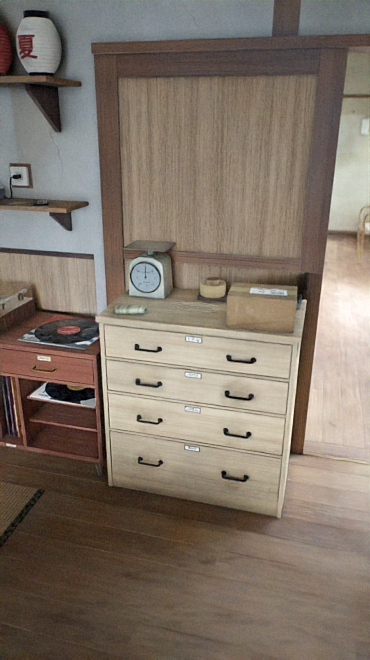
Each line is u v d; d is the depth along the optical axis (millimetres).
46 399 2243
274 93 1938
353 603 1704
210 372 1914
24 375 2170
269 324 1803
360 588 1759
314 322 2205
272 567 1839
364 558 1881
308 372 2295
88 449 2295
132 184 2209
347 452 2486
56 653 1536
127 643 1568
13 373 2186
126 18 2003
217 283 2098
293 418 2398
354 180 7054
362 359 3469
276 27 1882
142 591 1741
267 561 1865
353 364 3395
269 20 1880
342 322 4111
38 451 2304
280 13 1863
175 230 2233
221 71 1947
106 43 2007
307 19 1848
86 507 2118
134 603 1698
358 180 7041
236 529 2011
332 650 1551
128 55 2013
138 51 1987
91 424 2272
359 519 2066
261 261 2170
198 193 2149
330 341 3751
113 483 2240
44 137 2265
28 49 1944
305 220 2062
